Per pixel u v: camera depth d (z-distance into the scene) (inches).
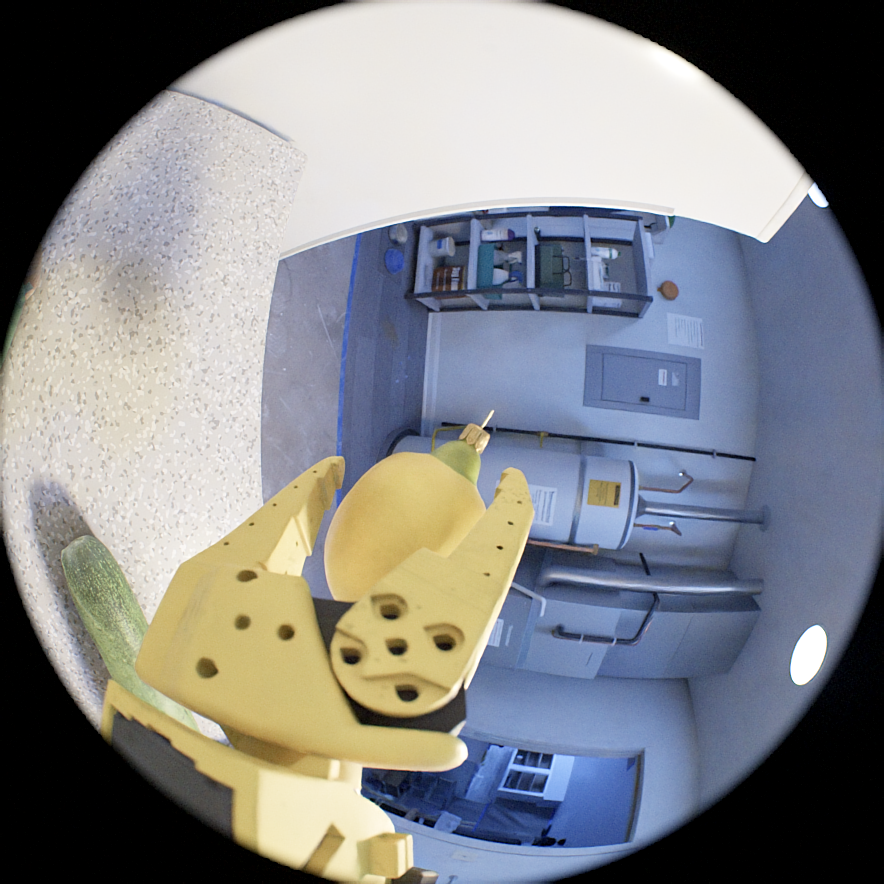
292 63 2.75
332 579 4.02
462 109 5.65
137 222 2.98
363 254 60.84
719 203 6.24
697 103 2.27
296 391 51.23
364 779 74.29
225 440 6.49
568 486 61.83
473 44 2.85
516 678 76.94
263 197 5.76
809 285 25.92
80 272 2.15
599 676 73.41
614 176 7.54
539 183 9.18
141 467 4.44
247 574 2.00
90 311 2.73
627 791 46.85
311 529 3.64
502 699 68.52
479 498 4.56
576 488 61.15
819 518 27.17
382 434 77.74
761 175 3.28
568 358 79.38
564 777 115.74
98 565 2.62
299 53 2.42
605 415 76.99
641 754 39.79
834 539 20.71
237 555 2.53
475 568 2.73
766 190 3.77
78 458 2.96
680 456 69.58
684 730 41.12
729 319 59.35
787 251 30.11
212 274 5.28
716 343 62.23
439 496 4.05
